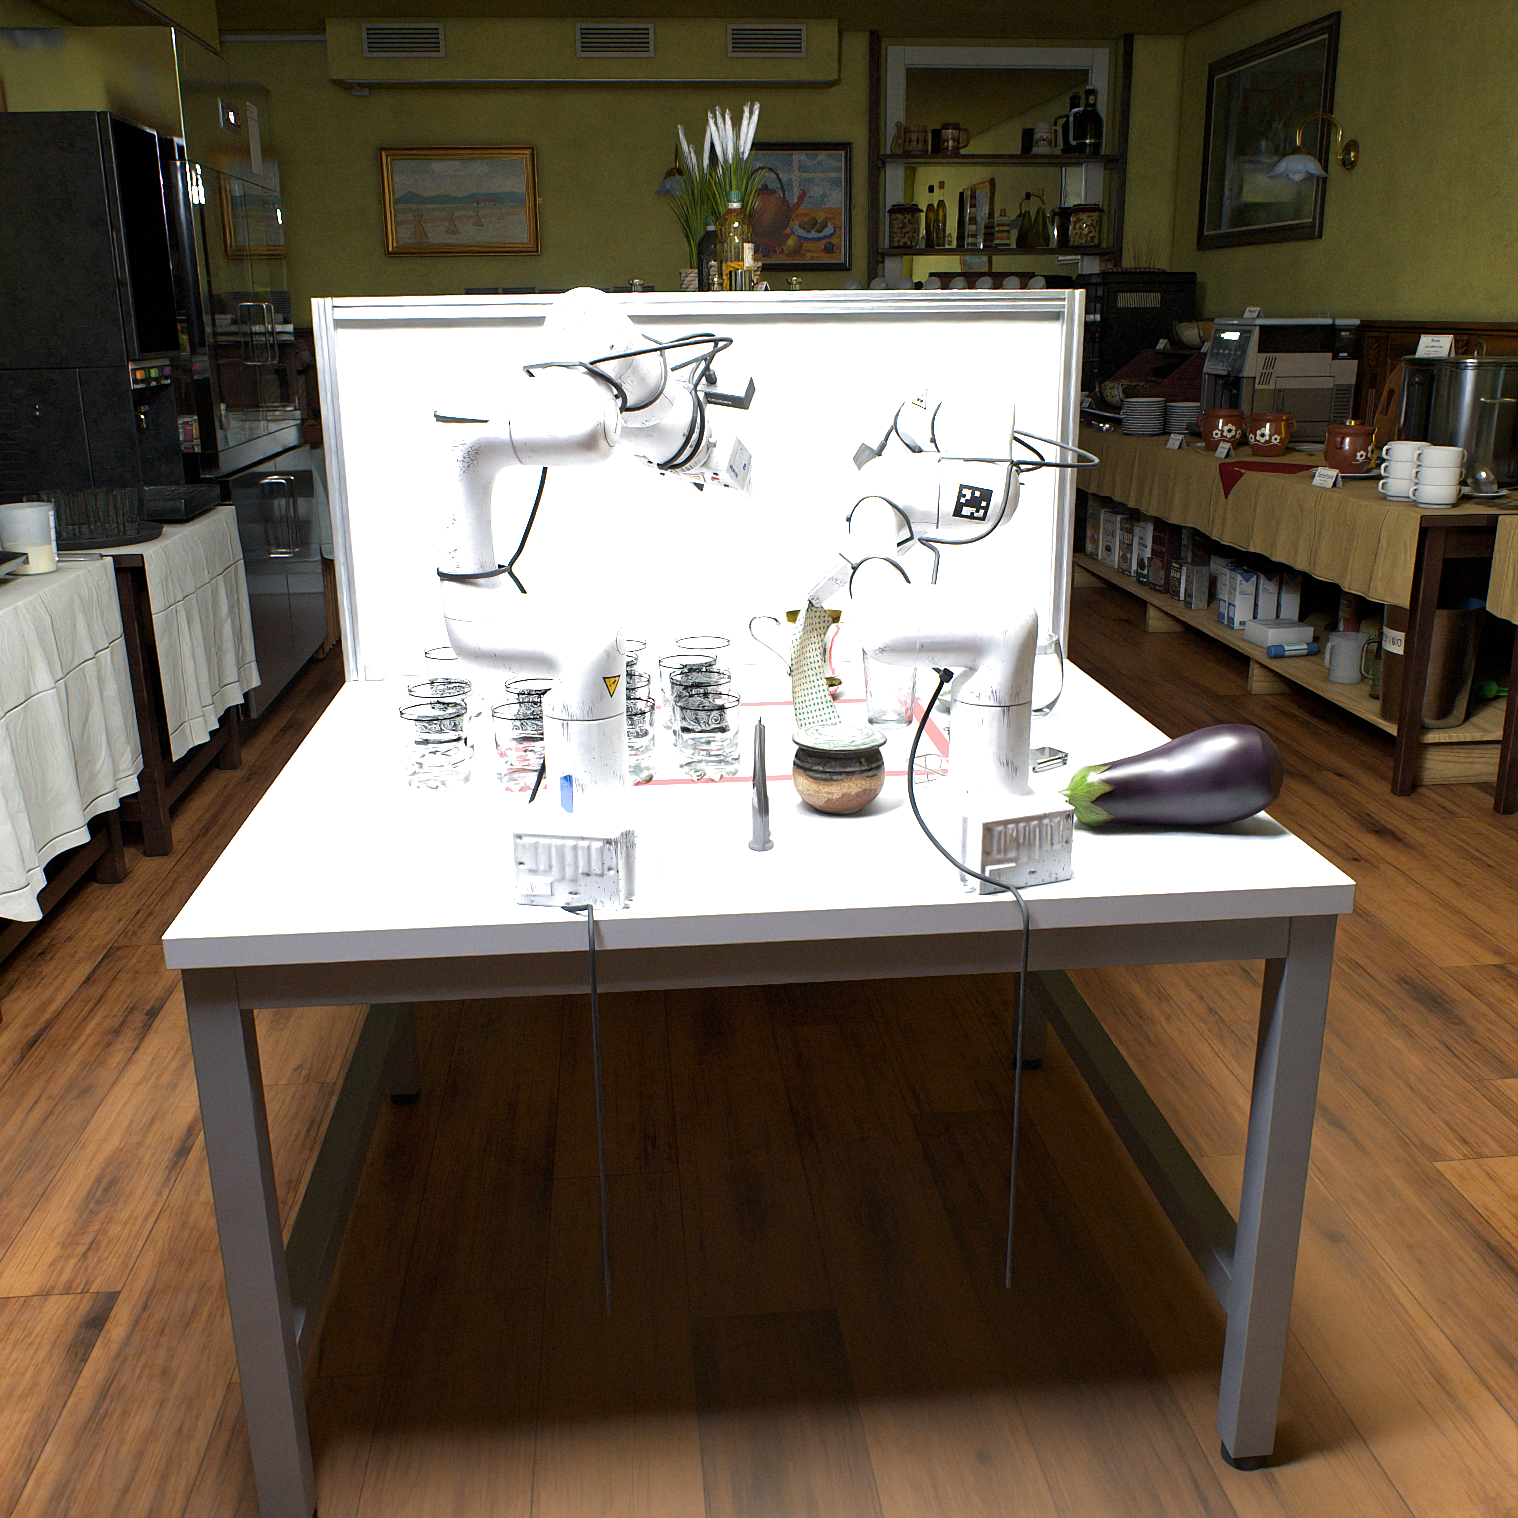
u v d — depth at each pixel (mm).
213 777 4203
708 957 1404
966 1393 1780
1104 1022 2705
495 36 6708
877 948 1417
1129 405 5881
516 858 1390
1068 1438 1706
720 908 1390
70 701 2970
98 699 3104
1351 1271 1995
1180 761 1549
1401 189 5348
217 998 1370
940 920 1404
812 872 1476
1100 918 1419
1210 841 1548
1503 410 3998
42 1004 2818
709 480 1686
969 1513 1600
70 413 3632
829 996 2822
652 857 1453
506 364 2175
